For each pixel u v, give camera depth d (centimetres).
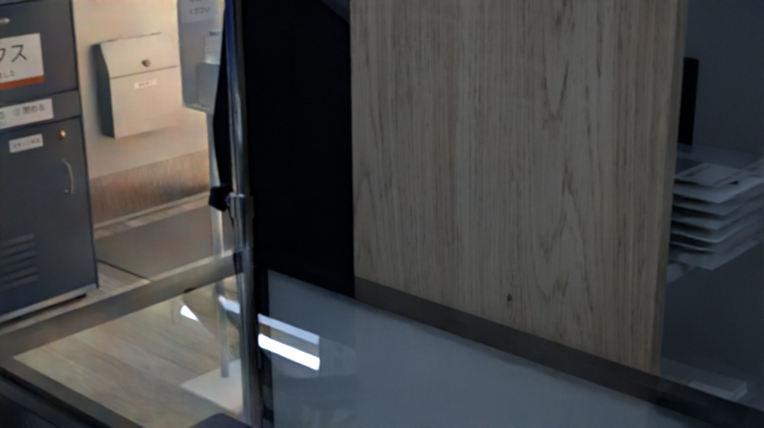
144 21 494.8
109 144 494.6
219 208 153.9
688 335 151.0
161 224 504.5
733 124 139.5
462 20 109.3
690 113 139.1
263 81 158.2
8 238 395.1
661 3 95.0
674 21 94.6
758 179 107.4
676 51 95.6
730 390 127.4
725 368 148.4
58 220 408.7
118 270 454.2
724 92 139.2
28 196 397.5
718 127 140.9
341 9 132.7
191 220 509.5
